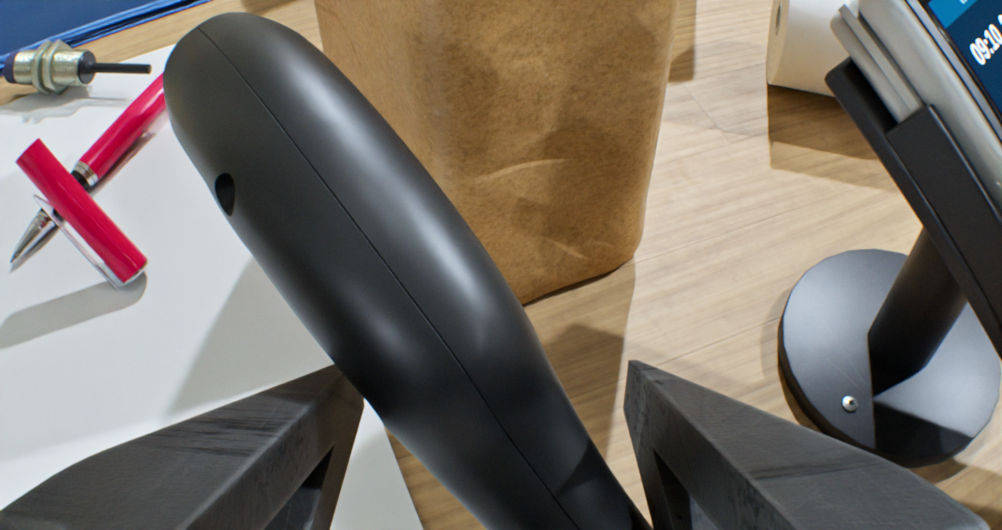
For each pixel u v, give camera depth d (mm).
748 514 89
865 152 360
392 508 261
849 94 198
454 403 116
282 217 116
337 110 121
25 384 286
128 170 352
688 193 344
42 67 370
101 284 314
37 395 283
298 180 116
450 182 248
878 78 194
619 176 278
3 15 434
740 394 288
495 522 127
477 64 217
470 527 260
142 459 91
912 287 255
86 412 280
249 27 134
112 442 273
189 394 285
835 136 366
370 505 261
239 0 433
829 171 353
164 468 89
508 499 125
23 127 373
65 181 292
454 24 205
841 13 192
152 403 283
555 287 309
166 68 144
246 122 120
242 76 125
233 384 288
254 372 291
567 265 303
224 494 85
